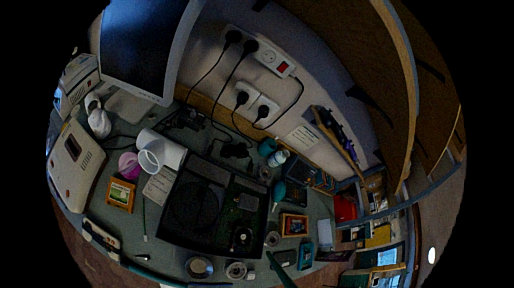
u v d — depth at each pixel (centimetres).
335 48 17.9
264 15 17.1
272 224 39.5
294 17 16.3
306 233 43.6
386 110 15.0
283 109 42.9
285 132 52.2
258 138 52.8
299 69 29.4
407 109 6.6
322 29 13.7
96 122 10.8
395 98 8.7
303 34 20.1
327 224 48.4
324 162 66.0
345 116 39.1
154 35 10.1
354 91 28.2
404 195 34.8
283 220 39.9
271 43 24.2
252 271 24.8
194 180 27.6
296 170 51.7
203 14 15.8
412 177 42.5
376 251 185.1
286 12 15.4
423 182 23.0
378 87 12.8
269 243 32.4
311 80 31.5
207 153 37.0
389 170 36.5
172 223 19.6
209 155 37.2
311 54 24.6
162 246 17.7
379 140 37.8
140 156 19.6
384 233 187.0
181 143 33.7
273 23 19.0
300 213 50.2
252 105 39.2
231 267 22.6
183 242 21.1
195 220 23.7
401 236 125.4
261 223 35.8
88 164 7.9
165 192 25.0
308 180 55.2
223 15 17.0
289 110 42.8
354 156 42.5
